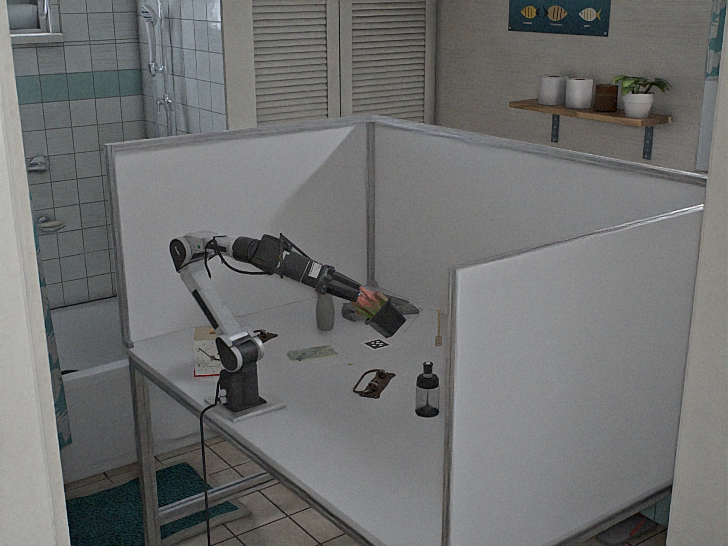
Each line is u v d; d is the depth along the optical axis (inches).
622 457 69.63
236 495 115.09
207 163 103.44
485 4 148.94
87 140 150.07
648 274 65.82
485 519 61.38
